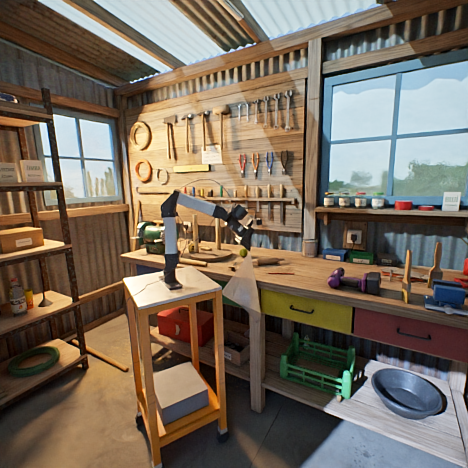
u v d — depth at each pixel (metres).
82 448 1.460
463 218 1.509
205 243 2.338
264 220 2.112
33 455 1.428
